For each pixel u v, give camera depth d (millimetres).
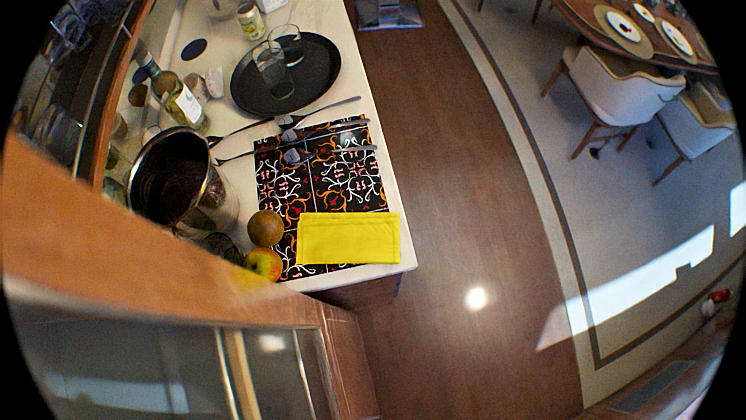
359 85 801
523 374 1395
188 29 941
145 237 157
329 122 770
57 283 82
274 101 795
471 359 1438
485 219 1636
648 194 1628
